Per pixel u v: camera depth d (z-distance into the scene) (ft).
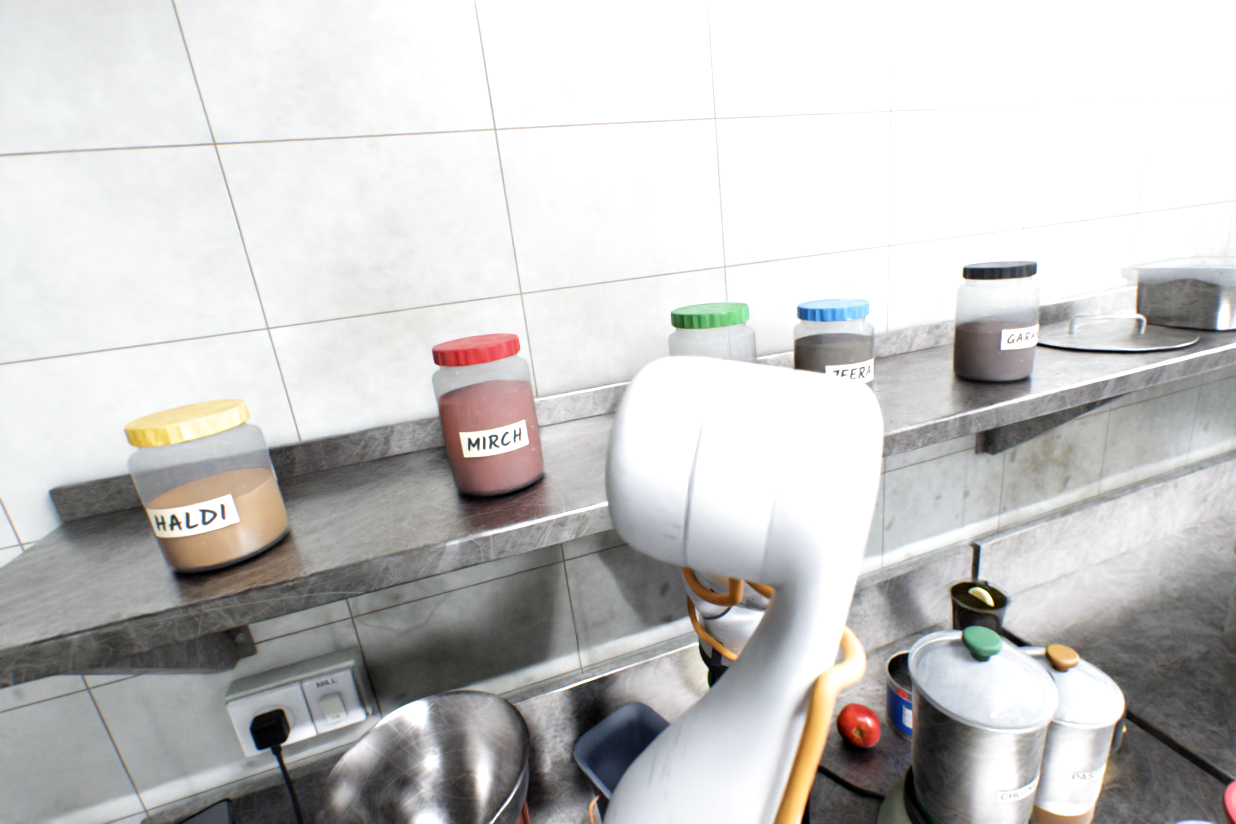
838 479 0.656
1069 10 3.047
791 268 2.867
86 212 1.934
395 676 2.698
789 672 0.709
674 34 2.417
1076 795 2.372
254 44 1.972
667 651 3.083
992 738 1.750
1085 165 3.346
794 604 0.699
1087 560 4.130
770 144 2.675
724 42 2.493
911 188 2.988
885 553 3.566
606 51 2.346
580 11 2.279
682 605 3.146
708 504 0.687
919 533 3.624
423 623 2.680
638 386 0.750
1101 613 3.679
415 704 1.701
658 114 2.475
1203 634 3.419
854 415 0.687
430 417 2.443
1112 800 2.553
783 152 2.705
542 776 2.982
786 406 0.697
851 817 2.605
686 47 2.445
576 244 2.494
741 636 1.885
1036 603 3.834
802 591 0.687
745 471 0.674
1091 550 4.118
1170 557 4.147
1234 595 3.245
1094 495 4.132
